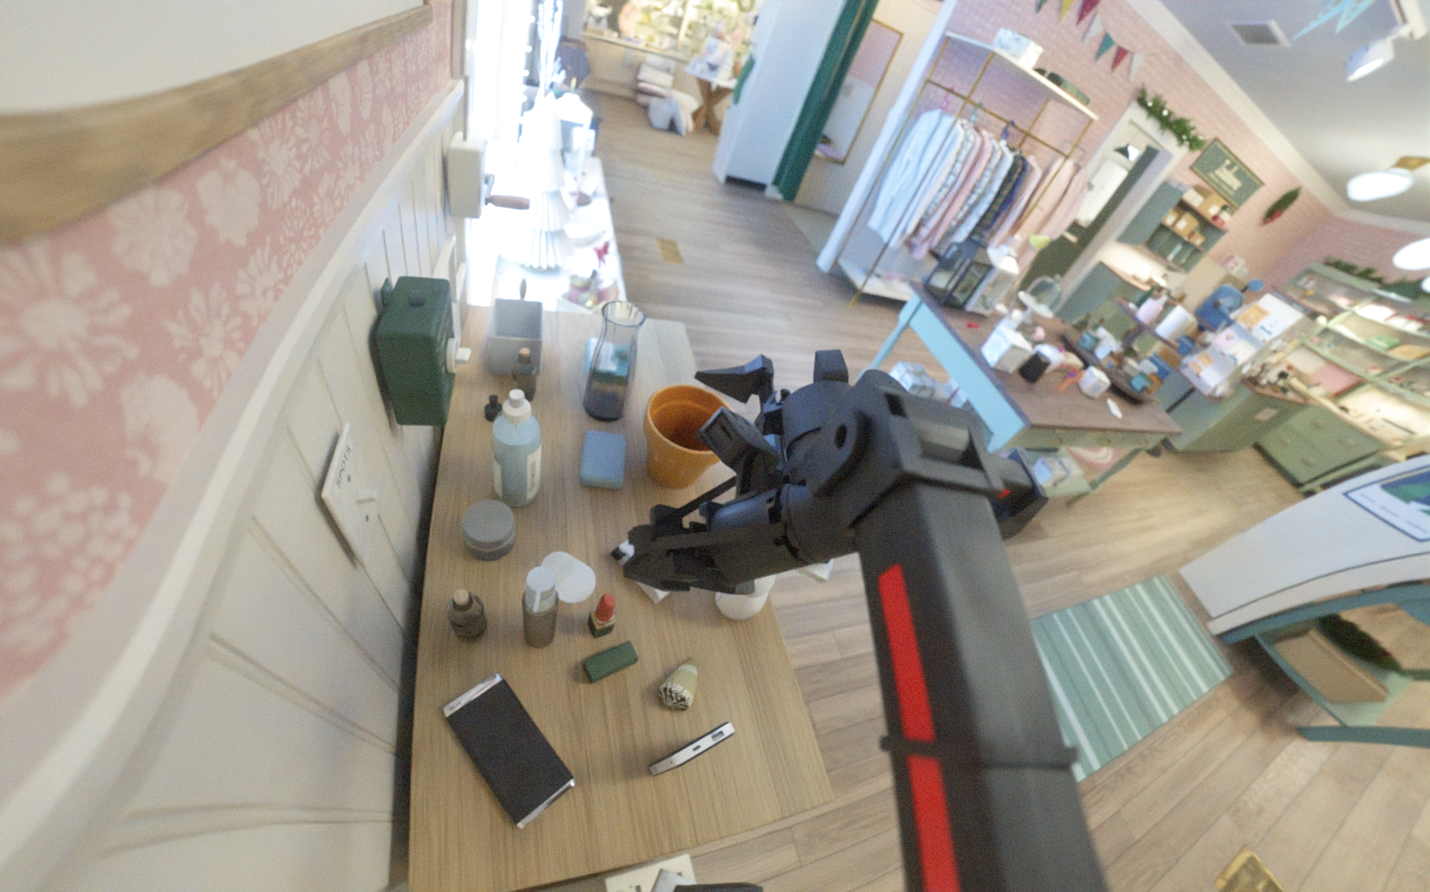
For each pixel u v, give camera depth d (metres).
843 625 1.666
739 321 2.850
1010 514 0.623
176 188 0.152
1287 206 4.300
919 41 3.778
